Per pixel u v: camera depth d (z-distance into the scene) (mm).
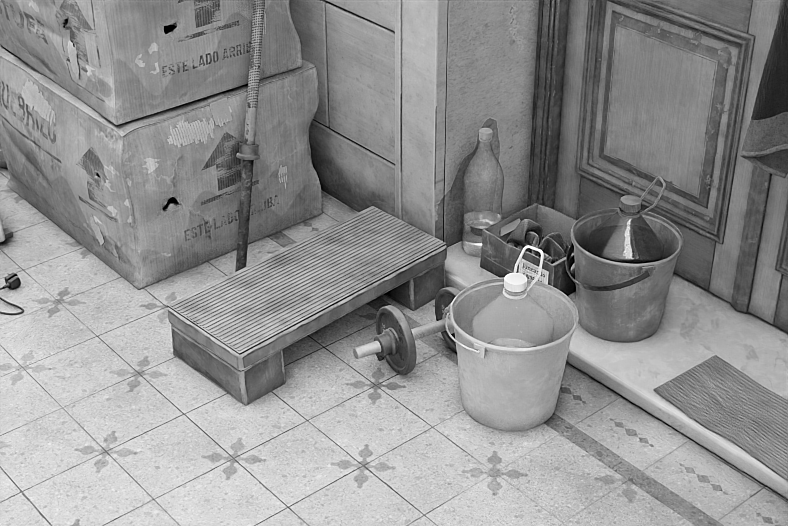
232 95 3324
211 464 2778
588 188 3450
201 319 2984
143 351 3129
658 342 3069
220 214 3433
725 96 2999
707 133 3067
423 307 3287
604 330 3059
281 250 3242
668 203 3250
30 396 2981
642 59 3144
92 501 2681
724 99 3004
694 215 3196
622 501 2675
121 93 3119
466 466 2770
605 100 3298
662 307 3067
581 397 2971
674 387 2910
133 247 3324
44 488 2715
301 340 3166
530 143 3505
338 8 3430
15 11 3346
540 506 2663
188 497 2690
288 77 3400
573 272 3218
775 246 3024
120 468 2768
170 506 2667
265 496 2692
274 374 2982
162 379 3034
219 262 3474
